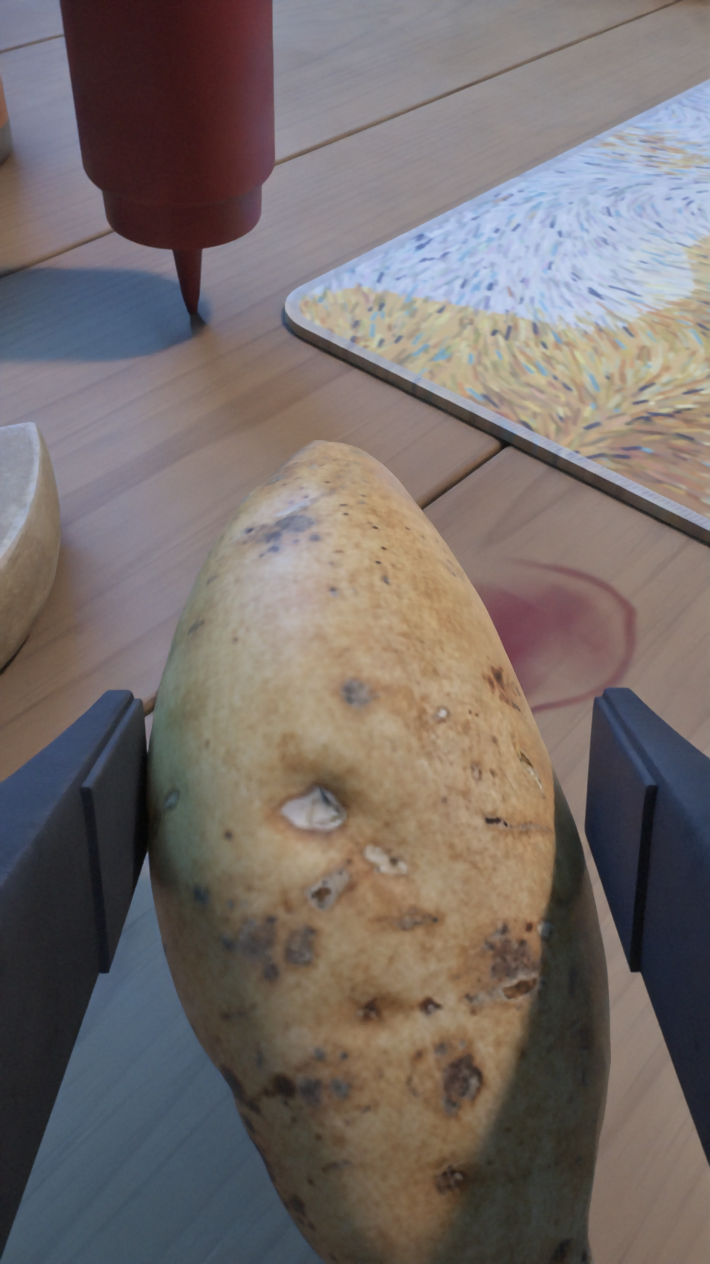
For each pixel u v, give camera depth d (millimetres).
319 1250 117
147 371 325
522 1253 112
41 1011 95
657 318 354
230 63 275
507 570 270
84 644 245
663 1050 185
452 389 319
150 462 294
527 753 129
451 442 307
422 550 134
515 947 114
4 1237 85
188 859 119
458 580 136
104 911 113
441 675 122
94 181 301
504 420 309
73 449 296
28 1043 91
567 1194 116
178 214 302
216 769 118
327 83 501
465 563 271
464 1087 110
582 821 218
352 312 347
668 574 272
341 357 335
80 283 360
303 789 116
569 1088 116
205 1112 174
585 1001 120
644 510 289
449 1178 111
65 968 102
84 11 266
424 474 296
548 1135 114
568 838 129
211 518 278
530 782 126
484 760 120
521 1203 112
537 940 117
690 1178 171
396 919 112
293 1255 161
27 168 420
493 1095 111
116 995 188
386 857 114
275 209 406
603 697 132
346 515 134
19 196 403
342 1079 111
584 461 297
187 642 130
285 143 449
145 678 239
